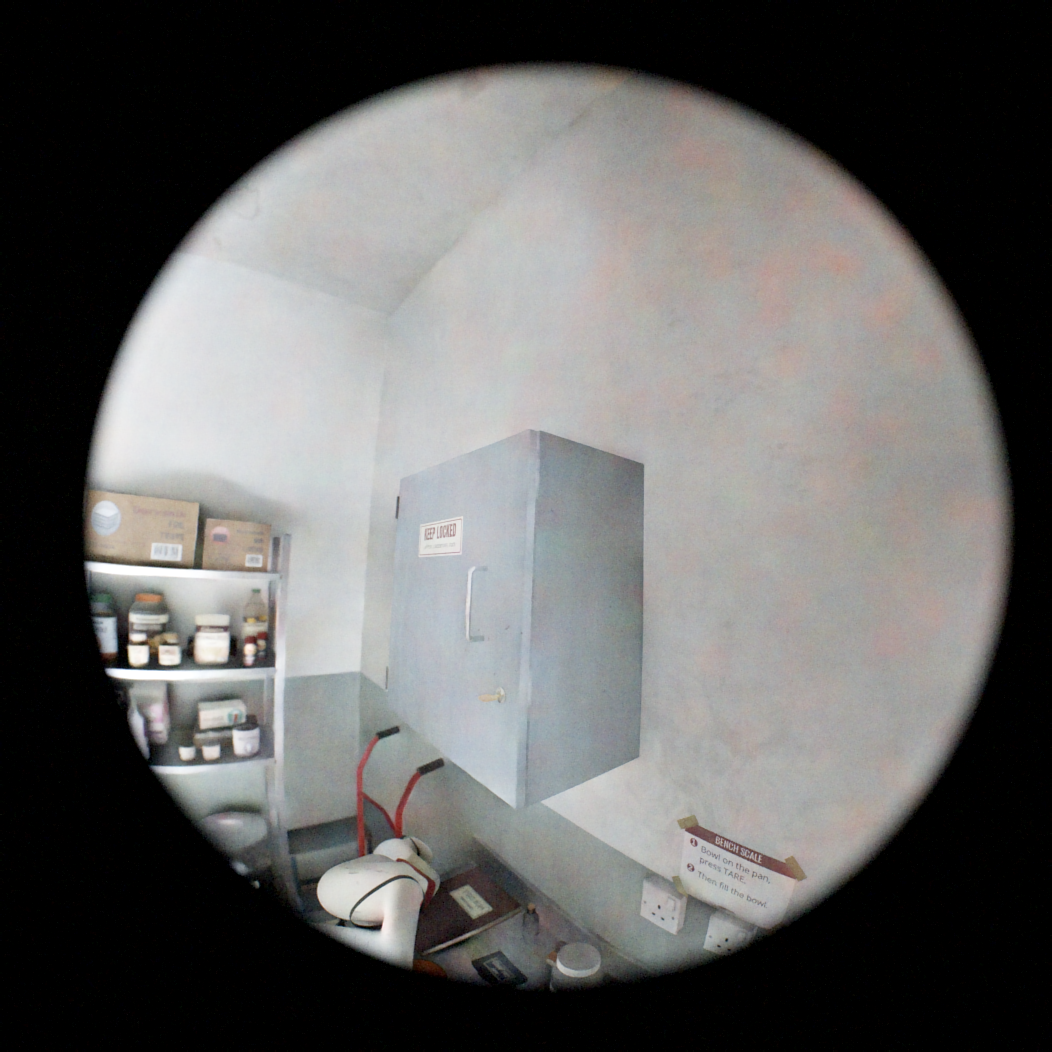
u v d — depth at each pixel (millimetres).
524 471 645
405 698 914
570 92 1063
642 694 801
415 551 940
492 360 1378
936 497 475
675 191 843
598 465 747
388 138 1222
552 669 644
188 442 1689
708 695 697
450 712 752
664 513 805
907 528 500
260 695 1828
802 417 621
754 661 644
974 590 429
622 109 996
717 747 672
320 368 2108
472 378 1475
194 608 1674
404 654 937
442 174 1404
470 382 1484
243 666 1480
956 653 436
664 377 834
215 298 1755
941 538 467
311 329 2078
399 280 2039
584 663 693
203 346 1728
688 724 719
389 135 1209
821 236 601
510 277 1348
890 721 486
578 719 676
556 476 675
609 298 977
